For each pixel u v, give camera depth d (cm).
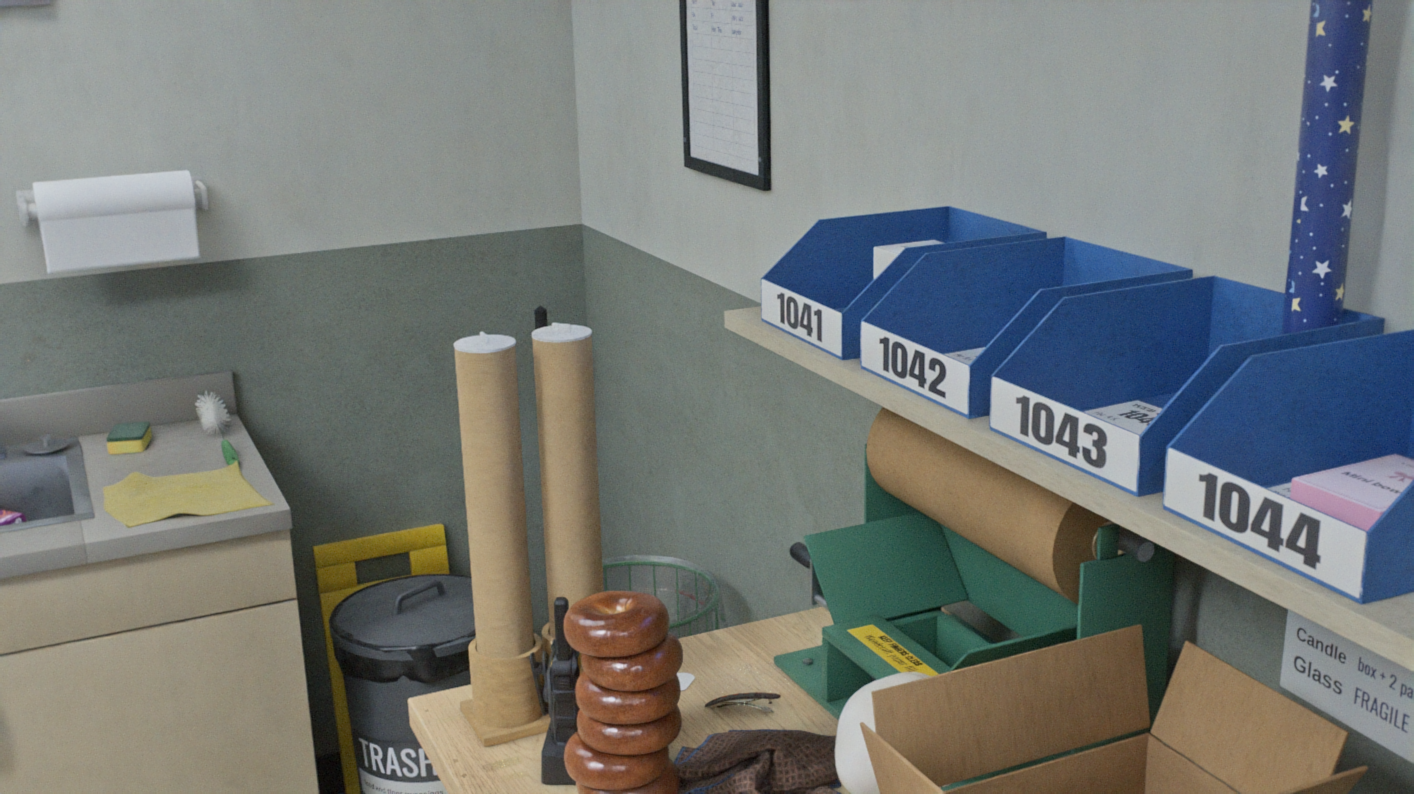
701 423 285.4
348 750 328.4
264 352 308.8
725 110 254.7
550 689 171.7
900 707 135.8
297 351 311.6
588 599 156.6
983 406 149.7
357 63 302.1
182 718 258.6
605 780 155.3
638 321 307.8
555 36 317.4
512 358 171.9
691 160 269.0
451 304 322.7
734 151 253.8
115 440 284.1
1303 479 112.7
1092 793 146.3
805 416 245.6
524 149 320.8
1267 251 149.1
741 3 243.7
